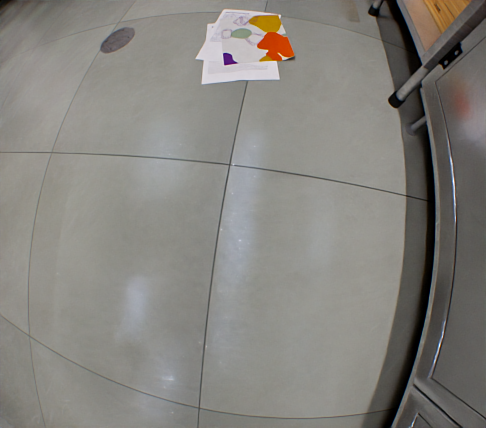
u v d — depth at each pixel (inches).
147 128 16.12
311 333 14.02
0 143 16.02
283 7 18.94
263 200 15.37
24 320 13.11
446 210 9.83
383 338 13.92
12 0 24.74
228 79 16.86
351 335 13.99
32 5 22.06
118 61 17.44
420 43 10.79
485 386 4.45
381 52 18.17
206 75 16.92
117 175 15.49
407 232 15.22
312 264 14.78
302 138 16.14
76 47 18.15
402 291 14.51
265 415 12.83
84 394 12.35
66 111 16.51
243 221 15.14
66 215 14.90
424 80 11.50
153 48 17.65
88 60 17.62
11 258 14.03
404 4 11.57
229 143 15.97
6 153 15.80
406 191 15.72
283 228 15.11
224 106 16.47
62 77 17.32
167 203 15.23
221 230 15.02
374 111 16.78
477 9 5.19
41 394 11.78
